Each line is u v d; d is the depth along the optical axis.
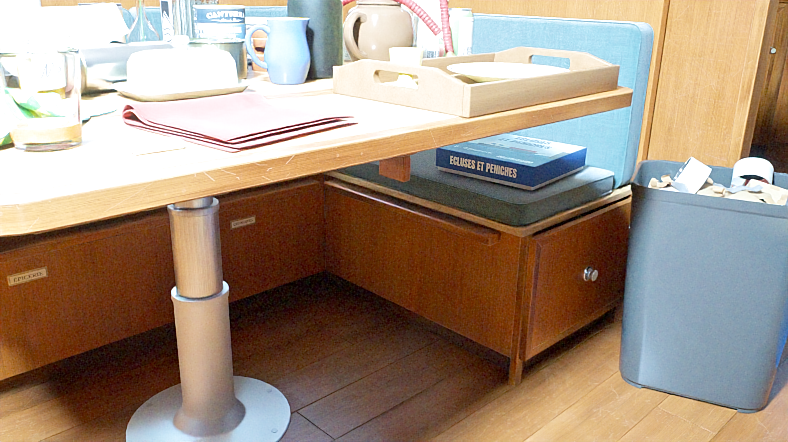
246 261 1.828
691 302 1.472
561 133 1.827
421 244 1.716
